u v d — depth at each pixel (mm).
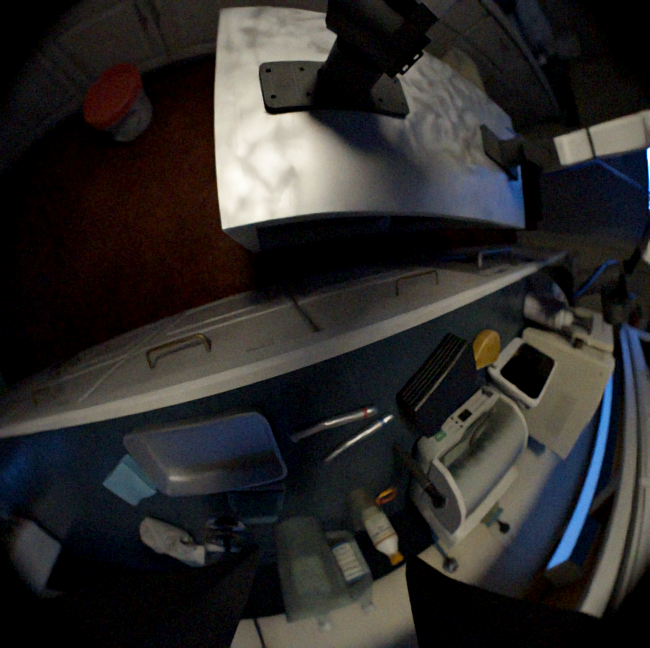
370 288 502
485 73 596
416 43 66
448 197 255
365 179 208
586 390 239
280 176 178
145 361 305
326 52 141
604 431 227
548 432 349
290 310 443
